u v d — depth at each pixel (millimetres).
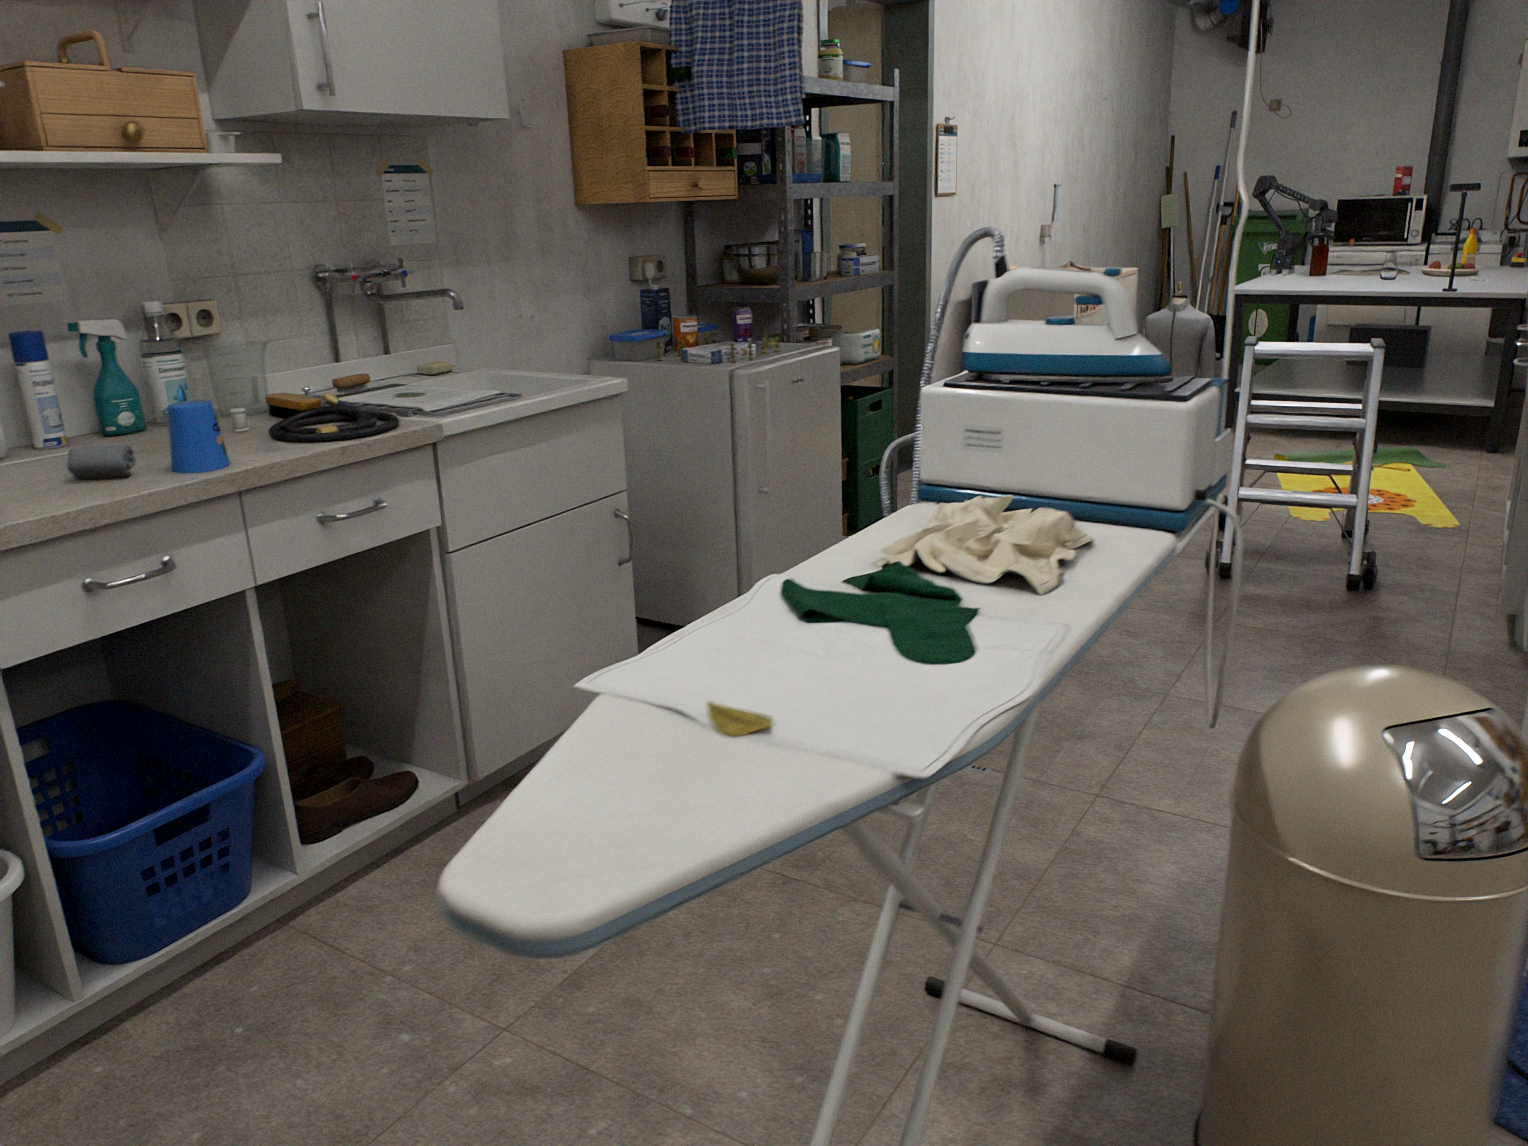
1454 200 7907
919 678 1058
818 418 3562
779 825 824
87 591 1764
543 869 777
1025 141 6333
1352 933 1298
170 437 1910
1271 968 1388
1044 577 1293
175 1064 1860
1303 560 4099
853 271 4108
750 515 3318
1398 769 1260
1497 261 7239
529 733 2688
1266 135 8408
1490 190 7783
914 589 1259
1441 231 7799
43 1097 1800
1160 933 2096
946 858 2355
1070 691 3109
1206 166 8680
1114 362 1522
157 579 1859
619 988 2002
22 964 1939
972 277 5975
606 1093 1767
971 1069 1789
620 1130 1696
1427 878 1245
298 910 2258
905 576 1291
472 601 2473
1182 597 3779
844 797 860
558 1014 1943
